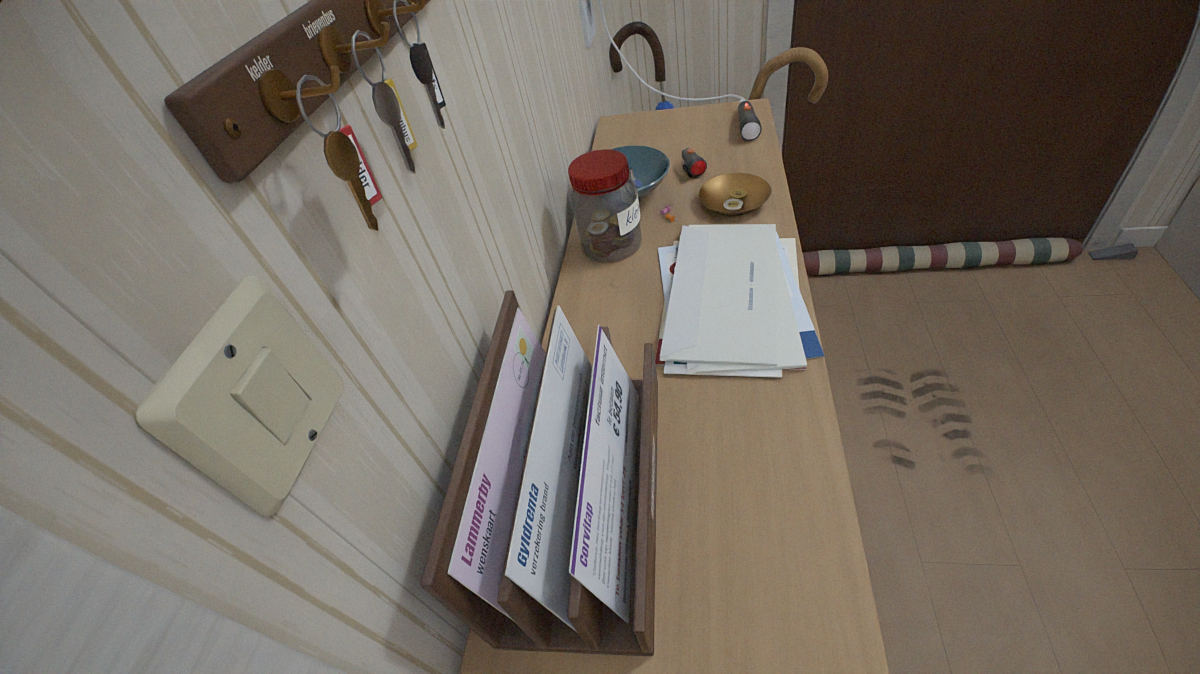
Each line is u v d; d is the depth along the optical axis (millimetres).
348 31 288
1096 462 1230
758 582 400
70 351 168
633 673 373
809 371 522
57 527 163
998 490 1225
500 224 528
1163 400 1302
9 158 152
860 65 1371
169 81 202
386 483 333
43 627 148
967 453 1296
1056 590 1072
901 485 1271
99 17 177
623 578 396
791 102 1458
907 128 1474
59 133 166
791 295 590
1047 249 1617
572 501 420
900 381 1465
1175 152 1434
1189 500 1139
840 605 380
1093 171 1502
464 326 445
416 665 360
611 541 389
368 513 314
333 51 272
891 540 1191
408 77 369
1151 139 1407
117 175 183
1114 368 1383
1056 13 1239
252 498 229
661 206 752
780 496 442
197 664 195
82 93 172
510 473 408
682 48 1389
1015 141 1467
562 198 759
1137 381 1348
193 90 200
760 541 420
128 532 184
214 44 221
